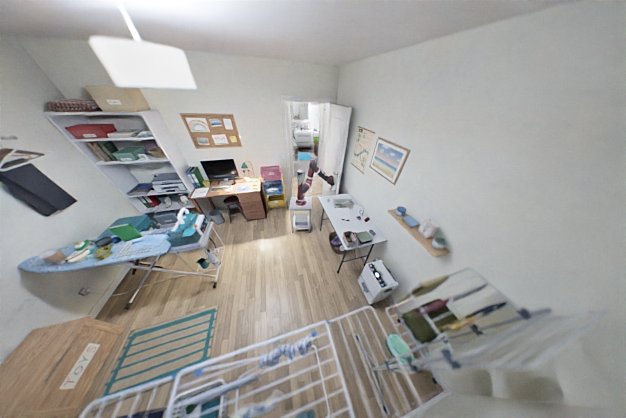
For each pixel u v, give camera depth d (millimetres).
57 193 1489
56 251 1244
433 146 1170
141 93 1841
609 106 543
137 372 1393
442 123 1084
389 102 1511
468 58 893
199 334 1636
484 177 911
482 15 717
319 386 1391
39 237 1397
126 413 1216
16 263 1251
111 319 1697
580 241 641
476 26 827
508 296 889
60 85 1671
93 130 1739
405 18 796
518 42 712
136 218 2025
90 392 1287
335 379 1431
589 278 634
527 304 820
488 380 1053
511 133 781
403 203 1543
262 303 1909
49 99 1598
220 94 2120
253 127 2497
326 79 2360
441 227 1209
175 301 1875
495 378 1012
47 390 1074
